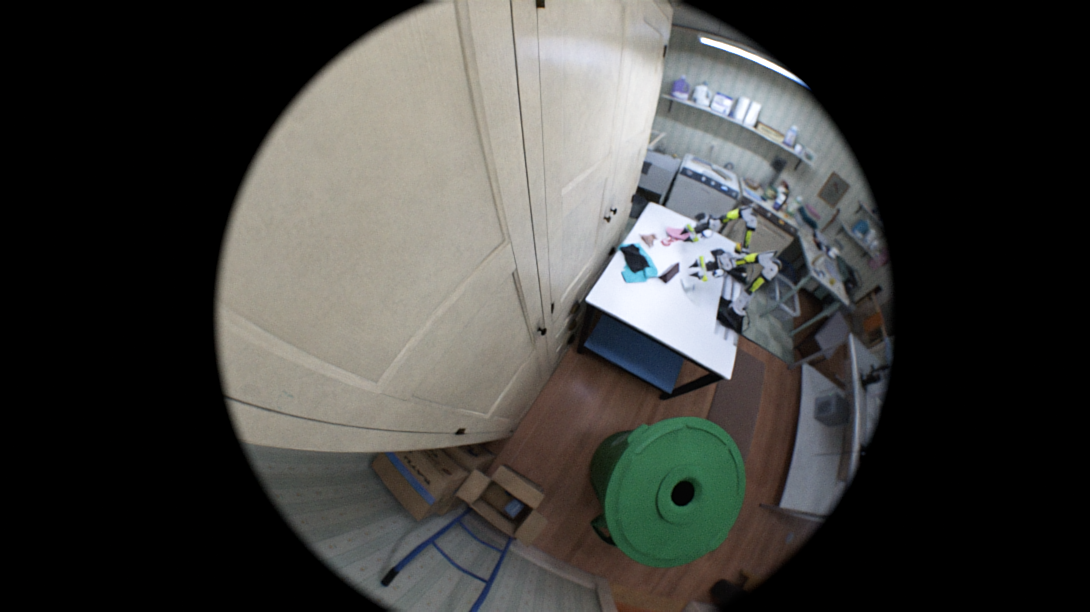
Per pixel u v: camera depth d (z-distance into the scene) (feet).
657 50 1.583
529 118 0.924
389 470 2.626
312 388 0.561
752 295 2.935
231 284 0.224
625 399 5.460
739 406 5.076
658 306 3.638
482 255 1.284
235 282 0.235
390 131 0.477
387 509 2.320
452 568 1.934
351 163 0.433
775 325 6.350
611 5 0.654
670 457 2.427
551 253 2.100
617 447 3.335
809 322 5.055
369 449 0.951
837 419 3.156
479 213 1.082
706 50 3.257
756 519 3.303
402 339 0.996
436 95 0.515
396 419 1.119
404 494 2.457
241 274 0.249
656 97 2.427
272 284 0.355
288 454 1.324
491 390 2.478
